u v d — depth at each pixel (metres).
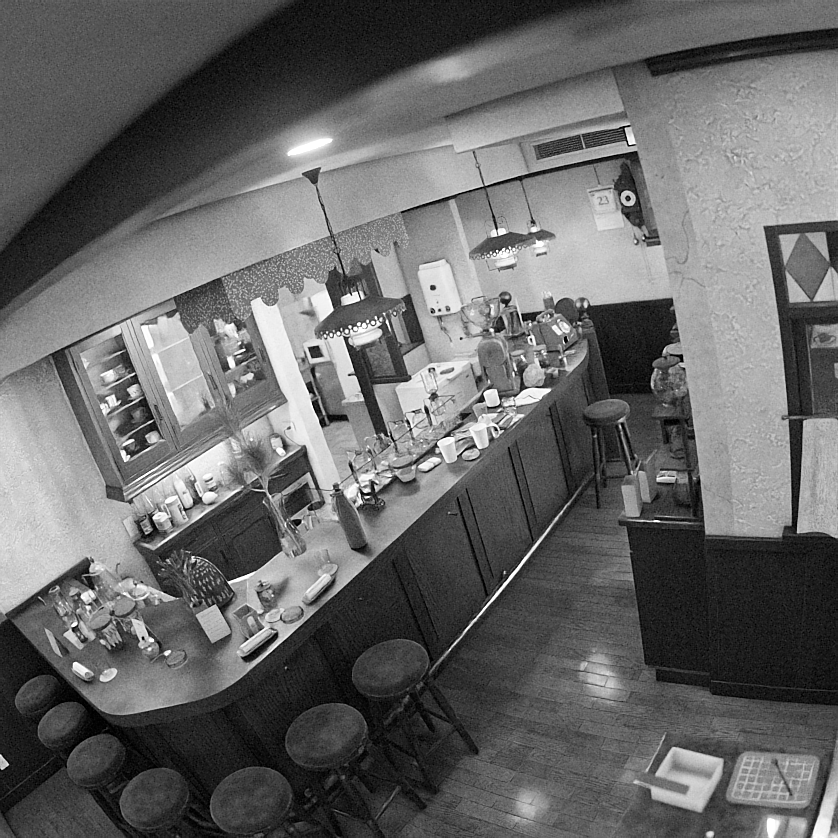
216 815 1.878
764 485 2.038
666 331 5.624
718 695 2.541
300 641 2.339
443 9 0.477
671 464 2.303
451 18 0.478
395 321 7.346
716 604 2.355
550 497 4.290
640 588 2.602
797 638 2.180
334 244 3.110
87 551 3.493
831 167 1.458
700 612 2.466
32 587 3.176
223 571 3.977
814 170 1.496
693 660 2.595
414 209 5.404
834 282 1.656
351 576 2.583
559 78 1.769
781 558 2.097
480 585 3.654
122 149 0.825
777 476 1.993
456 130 2.126
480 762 2.661
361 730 2.194
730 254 1.781
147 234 2.282
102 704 2.106
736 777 1.323
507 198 5.954
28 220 1.120
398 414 5.743
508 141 2.179
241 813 1.865
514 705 2.954
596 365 4.722
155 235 2.310
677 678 2.699
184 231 2.415
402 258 5.737
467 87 1.557
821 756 1.252
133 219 0.917
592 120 1.962
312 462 4.568
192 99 0.697
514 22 0.451
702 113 1.622
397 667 2.461
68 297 2.031
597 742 2.558
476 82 1.504
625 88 1.722
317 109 0.606
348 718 2.248
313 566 2.745
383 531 2.866
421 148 3.461
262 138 0.667
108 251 2.152
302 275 2.952
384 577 3.024
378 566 2.685
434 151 3.697
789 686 2.289
